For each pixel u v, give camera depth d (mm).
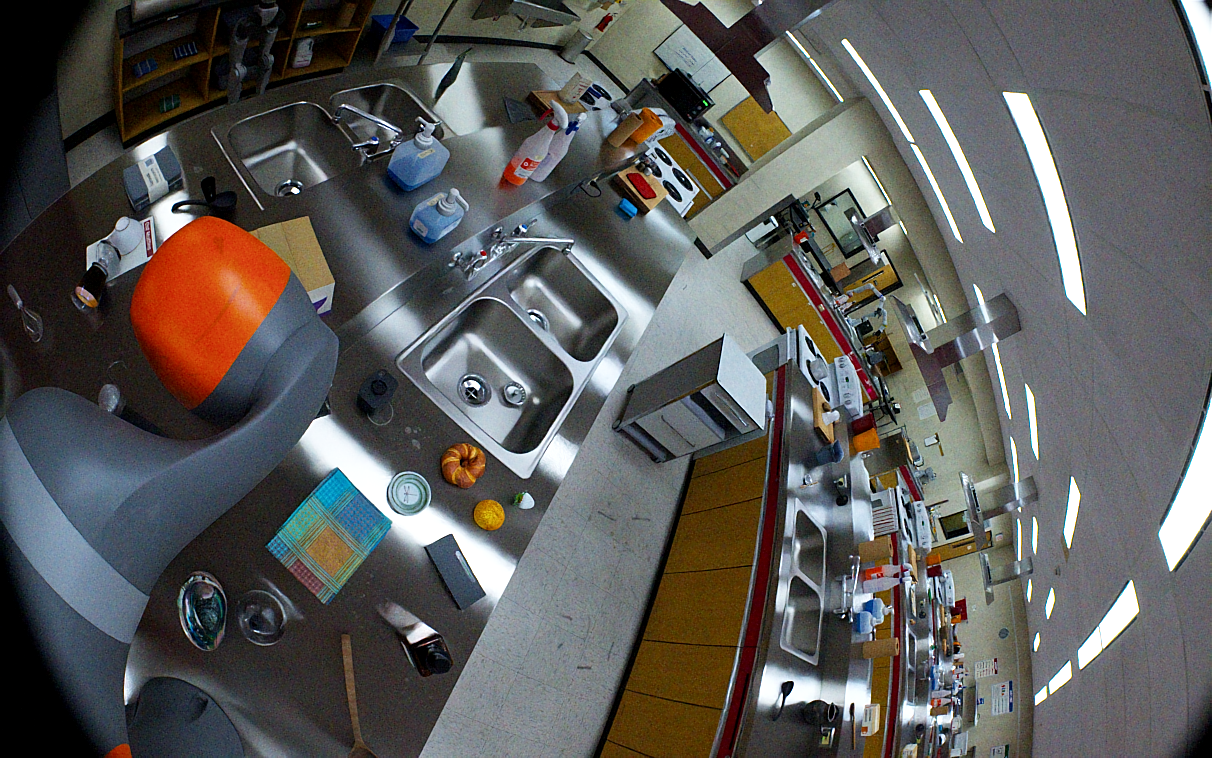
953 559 7450
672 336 3457
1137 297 585
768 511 1948
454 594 671
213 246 127
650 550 2280
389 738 429
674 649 1638
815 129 3464
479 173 1043
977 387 4633
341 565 543
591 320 1566
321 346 200
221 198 522
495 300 1102
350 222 684
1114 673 646
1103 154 483
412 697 512
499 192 1075
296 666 387
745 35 1736
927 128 2010
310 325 199
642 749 1238
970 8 642
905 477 5933
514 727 1233
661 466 2671
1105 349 931
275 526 482
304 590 473
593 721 1486
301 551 494
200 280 120
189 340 119
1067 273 1103
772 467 2179
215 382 138
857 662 1522
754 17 1642
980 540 3462
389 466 709
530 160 1061
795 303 5304
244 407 158
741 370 2170
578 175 1440
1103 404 1061
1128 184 429
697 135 3956
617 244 1704
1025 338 2151
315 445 604
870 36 1714
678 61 5170
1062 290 1218
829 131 3369
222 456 123
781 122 5364
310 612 462
